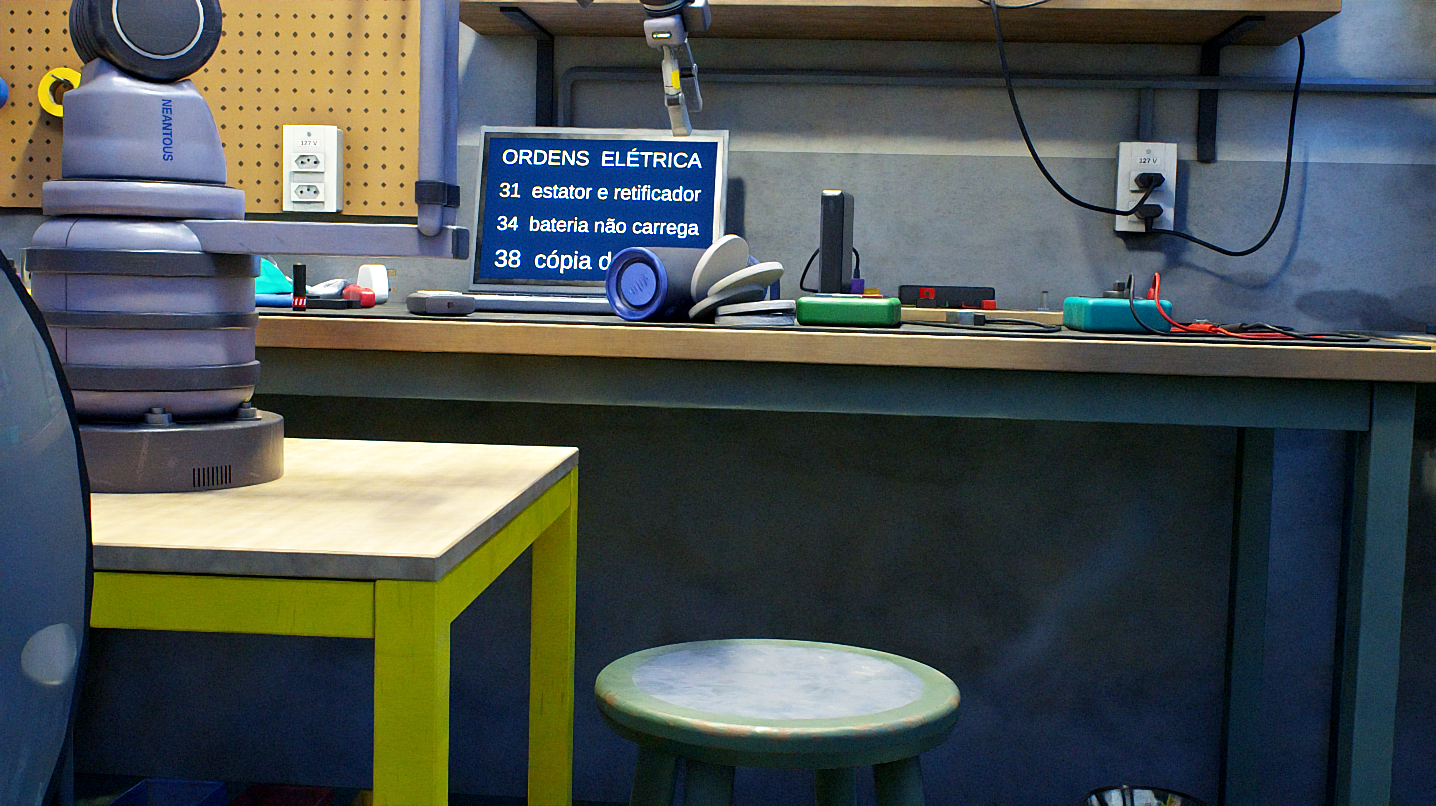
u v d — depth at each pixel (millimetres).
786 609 2218
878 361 1563
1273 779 2177
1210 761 2183
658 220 2054
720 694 1260
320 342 1611
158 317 1136
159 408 1143
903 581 2201
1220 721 2177
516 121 2198
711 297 1619
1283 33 1994
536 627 1475
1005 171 2145
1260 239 2122
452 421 2239
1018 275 2154
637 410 2215
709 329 1577
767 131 2169
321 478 1230
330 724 2290
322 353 1648
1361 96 2097
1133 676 2183
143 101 1144
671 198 2058
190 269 1145
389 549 927
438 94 1127
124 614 929
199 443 1141
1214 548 2160
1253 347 1530
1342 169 2106
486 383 1635
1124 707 2187
